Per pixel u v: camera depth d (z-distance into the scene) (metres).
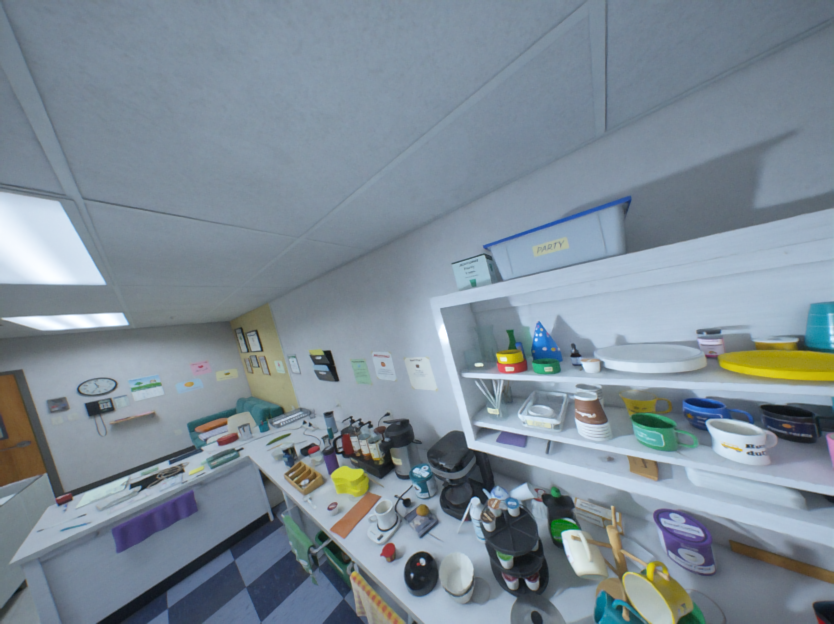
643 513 0.849
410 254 1.283
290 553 1.561
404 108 0.526
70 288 1.338
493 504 0.794
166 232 0.896
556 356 0.821
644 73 0.528
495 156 0.739
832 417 0.517
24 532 1.671
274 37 0.369
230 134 0.525
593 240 0.580
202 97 0.441
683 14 0.423
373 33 0.383
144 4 0.315
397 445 1.246
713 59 0.520
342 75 0.439
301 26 0.361
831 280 0.531
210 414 3.681
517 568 0.679
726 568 0.674
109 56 0.363
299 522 1.449
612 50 0.467
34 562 1.140
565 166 0.792
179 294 1.824
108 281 1.302
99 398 2.937
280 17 0.348
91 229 0.800
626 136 0.690
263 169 0.646
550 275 0.614
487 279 0.878
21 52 0.342
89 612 1.235
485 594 0.698
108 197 0.665
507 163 0.784
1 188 0.572
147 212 0.754
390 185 0.810
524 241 0.670
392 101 0.505
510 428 0.797
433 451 1.036
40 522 1.365
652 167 0.670
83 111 0.435
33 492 1.834
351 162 0.670
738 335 0.629
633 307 0.750
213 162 0.597
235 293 2.072
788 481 0.451
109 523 1.305
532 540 0.687
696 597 0.622
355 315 1.716
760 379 0.468
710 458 0.530
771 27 0.469
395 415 1.654
